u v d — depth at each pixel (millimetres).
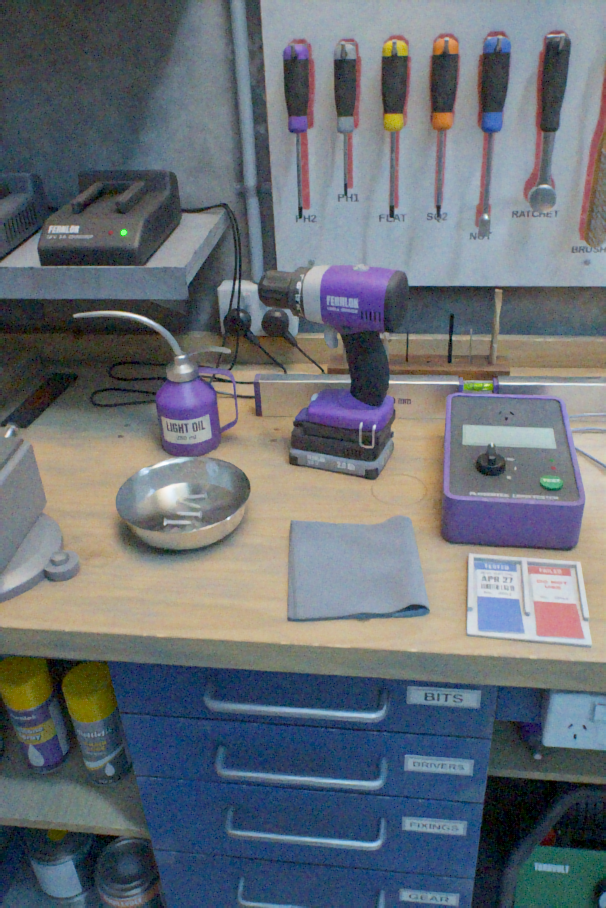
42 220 1125
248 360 1279
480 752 875
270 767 933
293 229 1144
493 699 828
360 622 789
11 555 860
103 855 1297
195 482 983
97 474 1030
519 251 1122
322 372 1235
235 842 1023
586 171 1056
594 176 1026
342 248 1150
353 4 985
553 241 1109
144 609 817
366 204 1113
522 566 832
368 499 959
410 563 832
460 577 837
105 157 1158
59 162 1170
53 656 821
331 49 1015
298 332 1268
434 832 960
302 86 1003
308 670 787
